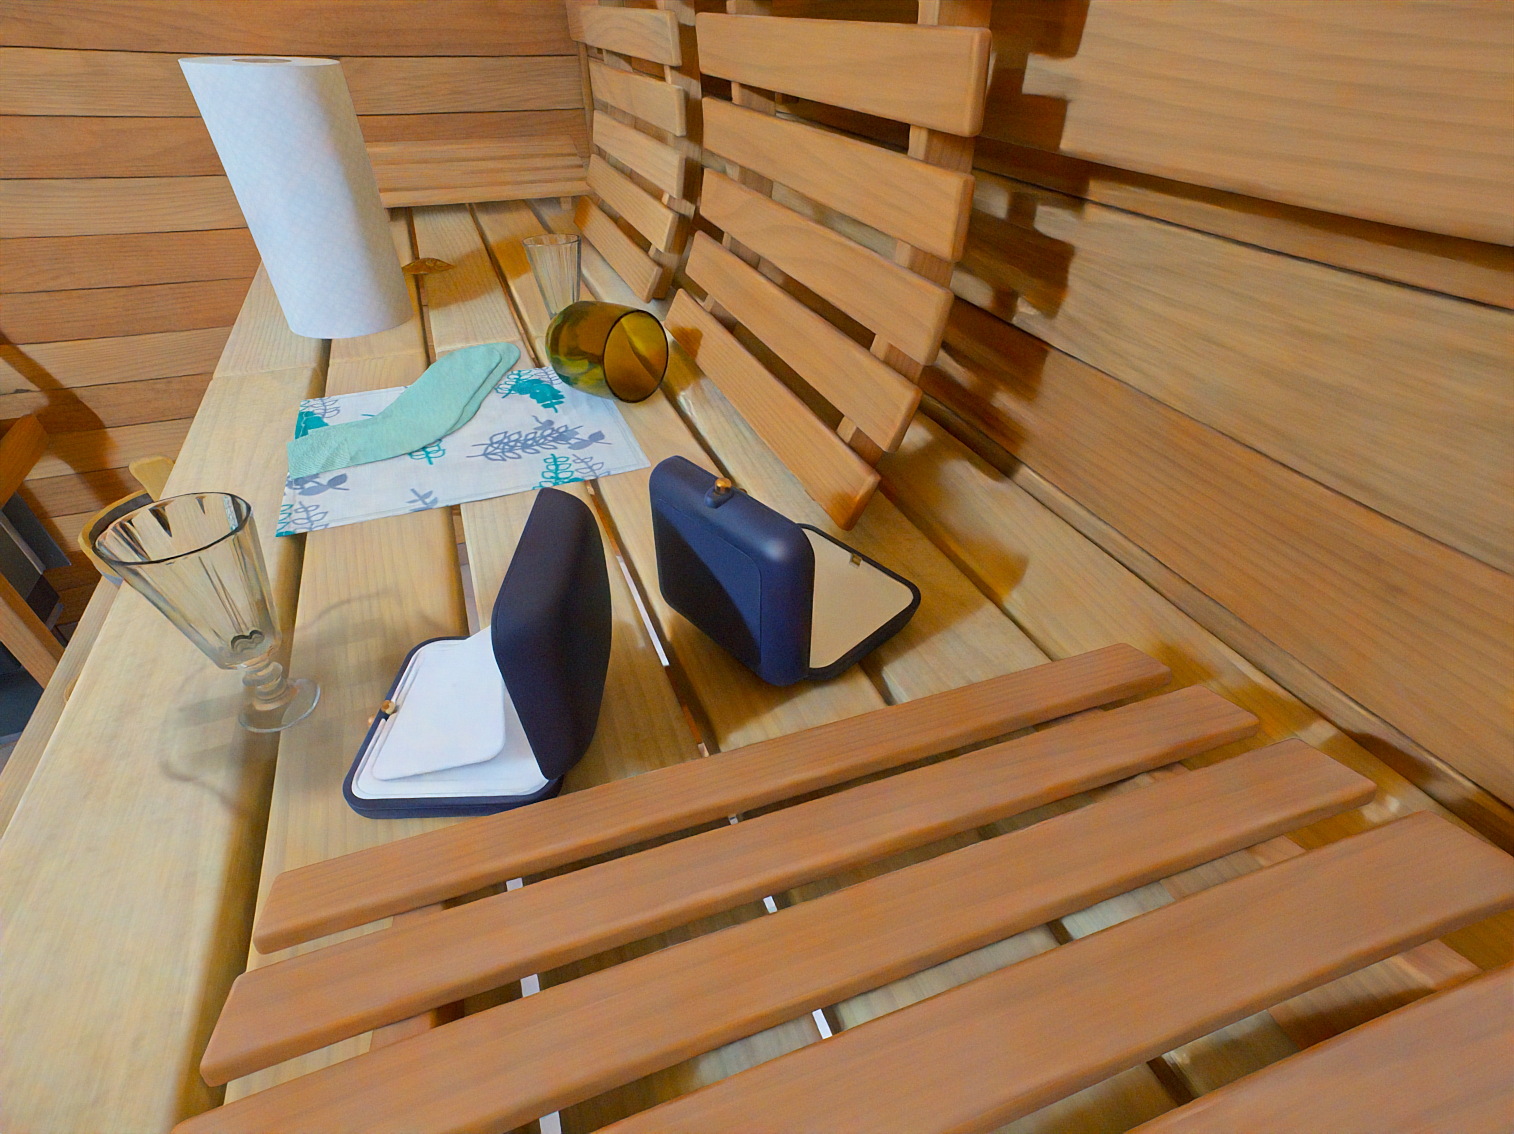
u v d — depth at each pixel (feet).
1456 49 0.824
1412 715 1.129
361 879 0.875
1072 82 1.274
